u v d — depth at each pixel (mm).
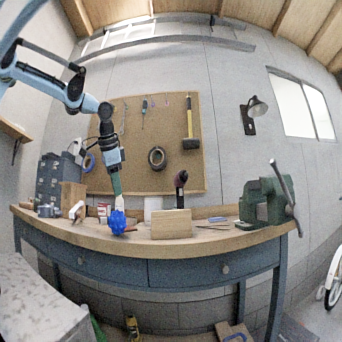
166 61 1003
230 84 975
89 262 314
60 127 849
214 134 872
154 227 367
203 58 1026
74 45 1110
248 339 407
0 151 287
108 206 662
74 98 224
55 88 192
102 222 513
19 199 487
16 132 404
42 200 516
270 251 344
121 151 374
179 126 848
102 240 311
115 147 347
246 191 376
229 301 635
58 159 578
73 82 218
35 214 342
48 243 304
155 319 593
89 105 270
